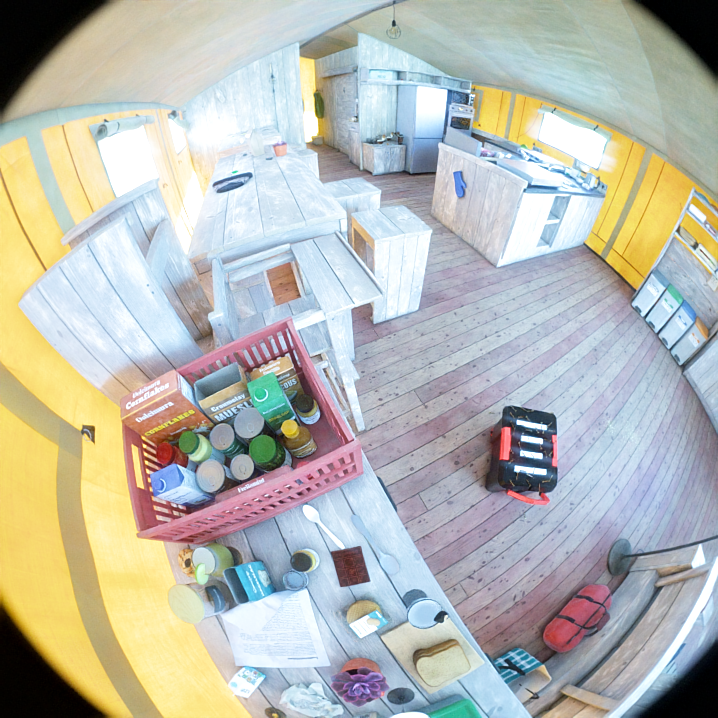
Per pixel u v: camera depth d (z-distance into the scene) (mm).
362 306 2267
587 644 595
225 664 342
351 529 628
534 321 2215
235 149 2402
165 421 547
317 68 4161
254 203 1182
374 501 672
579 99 1668
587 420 1664
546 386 1841
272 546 588
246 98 2787
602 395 1779
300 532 617
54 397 370
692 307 1764
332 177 4114
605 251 2892
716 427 1373
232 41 907
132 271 428
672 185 1407
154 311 529
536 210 2134
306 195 1196
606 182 2328
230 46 1031
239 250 1014
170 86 1148
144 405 483
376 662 401
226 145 2541
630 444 1509
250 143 1741
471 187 2404
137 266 428
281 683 334
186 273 832
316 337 1057
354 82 3375
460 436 1647
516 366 1943
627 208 2229
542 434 1330
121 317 480
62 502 271
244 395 644
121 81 418
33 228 284
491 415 1723
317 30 1829
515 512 1350
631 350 2057
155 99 1198
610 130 1776
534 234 2421
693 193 1072
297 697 294
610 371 1912
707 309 1534
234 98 2687
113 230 340
